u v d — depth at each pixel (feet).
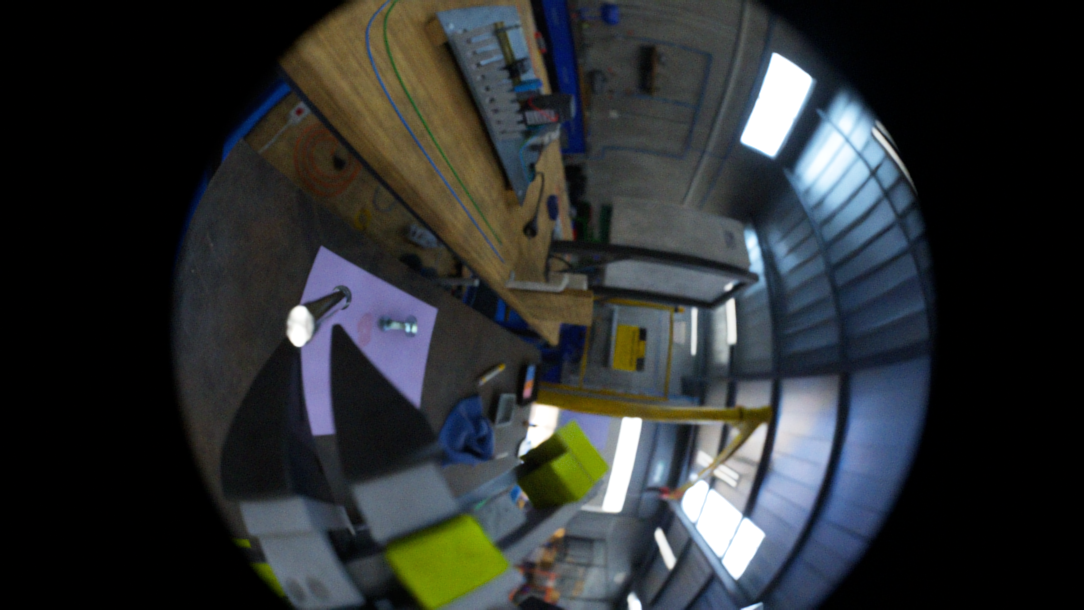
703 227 2.269
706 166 6.431
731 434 8.350
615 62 3.363
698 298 3.406
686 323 15.688
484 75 0.525
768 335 6.978
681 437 13.793
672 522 10.517
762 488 4.623
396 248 2.483
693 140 5.498
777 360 6.034
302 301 0.371
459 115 0.620
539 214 1.997
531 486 0.221
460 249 0.995
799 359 4.817
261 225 0.171
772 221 6.216
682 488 8.036
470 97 0.621
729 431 8.611
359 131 0.284
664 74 3.285
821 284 3.739
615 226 2.435
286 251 0.285
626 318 16.544
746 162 5.198
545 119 0.991
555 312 1.896
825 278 3.506
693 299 3.461
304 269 0.365
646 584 8.422
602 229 12.823
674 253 2.352
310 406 0.393
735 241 2.159
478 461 1.365
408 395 0.904
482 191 0.988
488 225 1.120
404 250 2.641
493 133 0.806
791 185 4.242
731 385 9.310
